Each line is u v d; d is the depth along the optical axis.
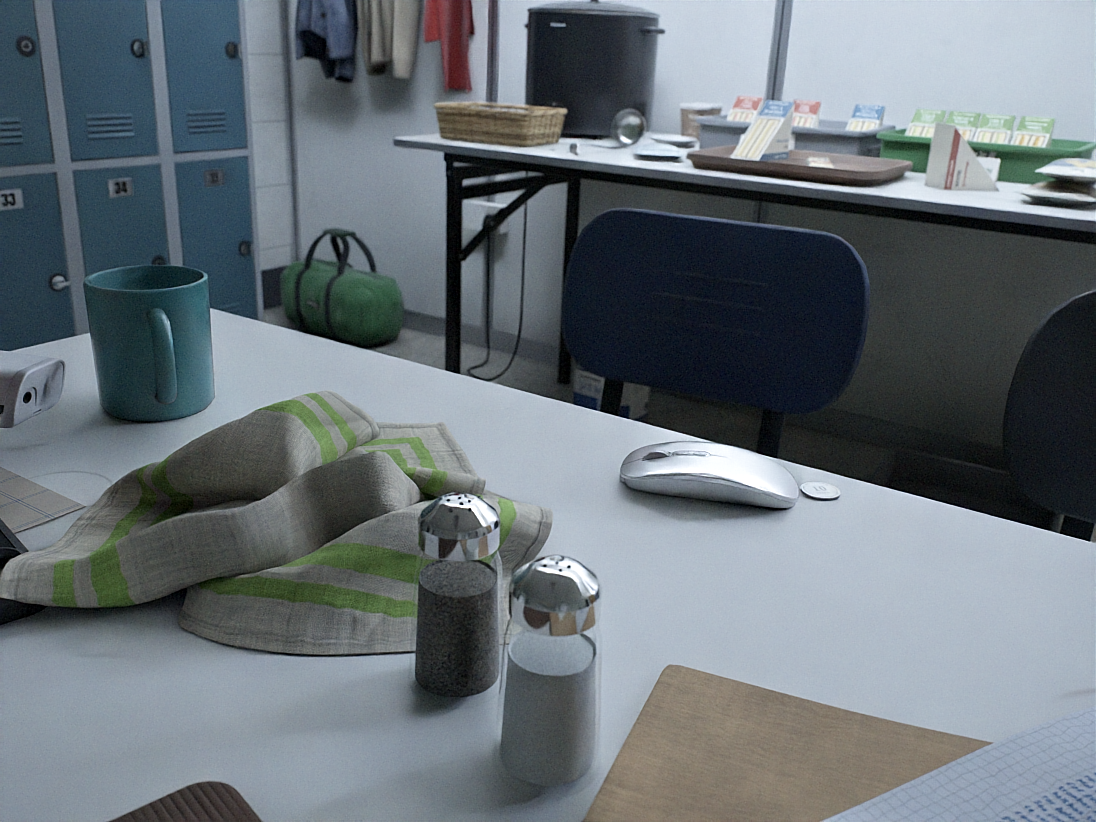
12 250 2.395
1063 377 0.990
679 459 0.615
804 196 1.848
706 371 1.278
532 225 3.118
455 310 2.487
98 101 2.492
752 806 0.360
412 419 0.718
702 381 1.281
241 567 0.467
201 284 0.686
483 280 3.280
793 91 2.558
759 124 2.083
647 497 0.612
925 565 0.545
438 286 3.401
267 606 0.449
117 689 0.414
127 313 0.659
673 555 0.544
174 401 0.690
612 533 0.565
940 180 1.851
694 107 2.466
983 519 0.603
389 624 0.461
